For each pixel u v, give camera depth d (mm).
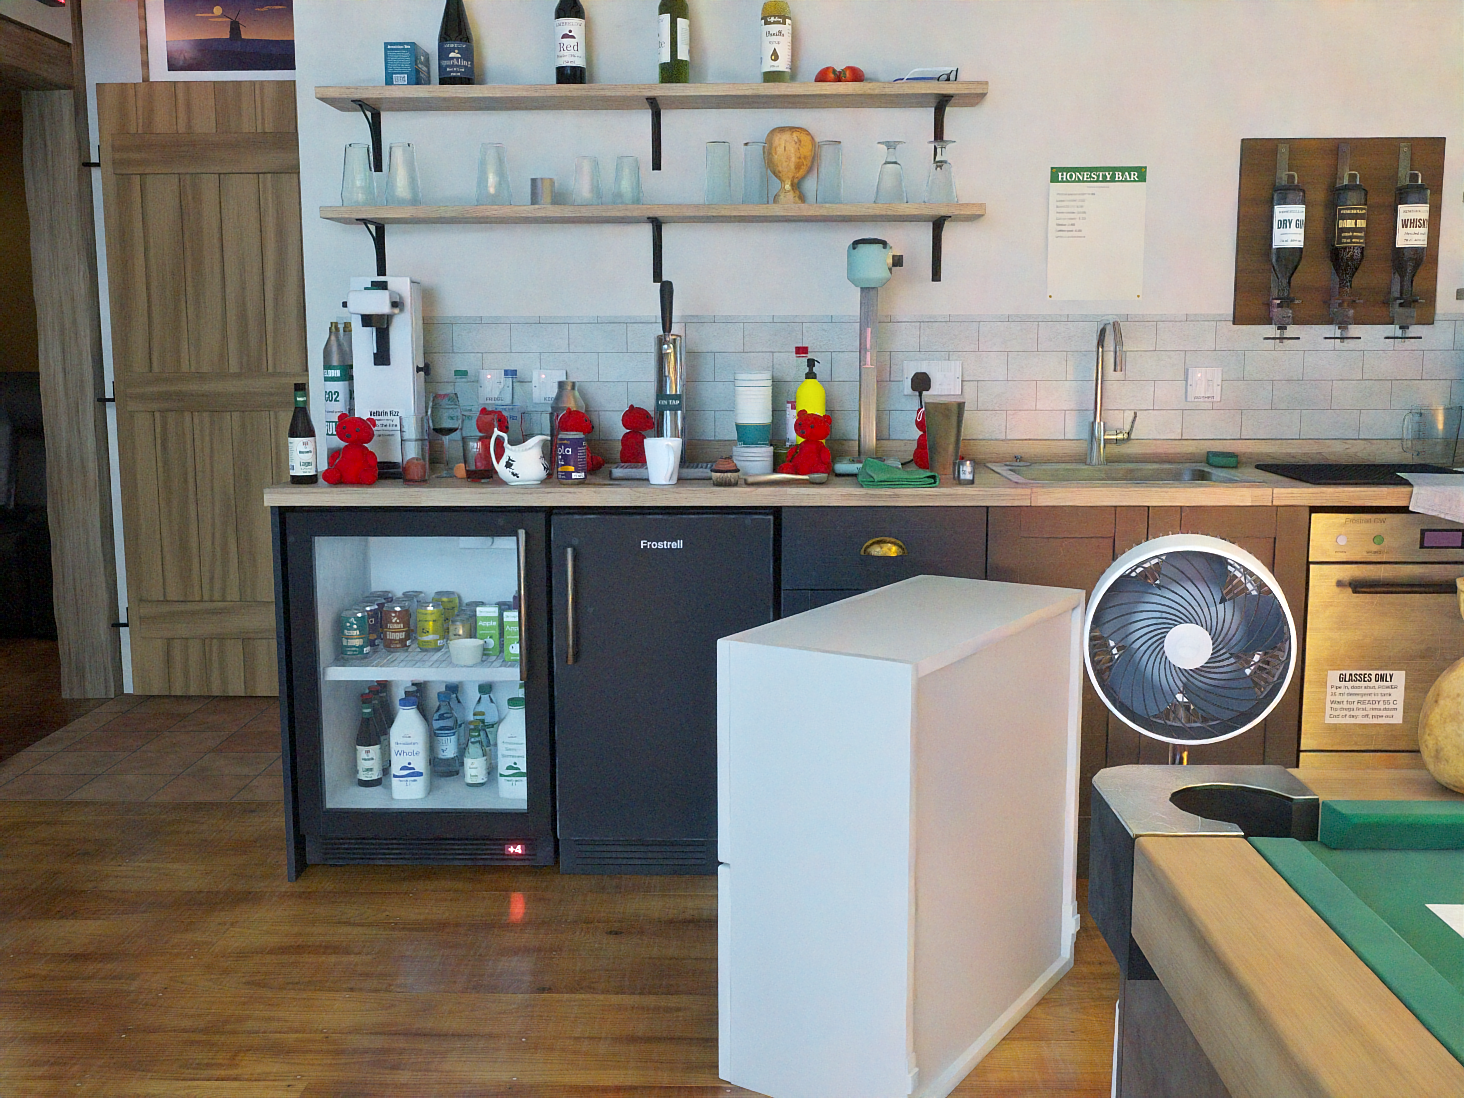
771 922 2376
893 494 3175
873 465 3290
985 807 2512
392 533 3255
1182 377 3728
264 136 4769
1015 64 3638
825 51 3645
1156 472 3621
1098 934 3068
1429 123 3633
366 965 2928
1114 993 2794
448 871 3439
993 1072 2496
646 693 3292
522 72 3670
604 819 3336
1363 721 3259
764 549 3239
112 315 4895
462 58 3525
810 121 3670
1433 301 3668
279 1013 2722
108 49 4857
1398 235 3574
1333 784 1376
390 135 3700
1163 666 1963
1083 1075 2485
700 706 3293
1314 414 3733
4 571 5951
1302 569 3195
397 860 3398
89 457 4981
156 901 3263
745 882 2395
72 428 4961
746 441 3501
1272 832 1357
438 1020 2692
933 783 2322
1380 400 3724
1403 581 3214
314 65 3681
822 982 2335
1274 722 3245
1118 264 3690
